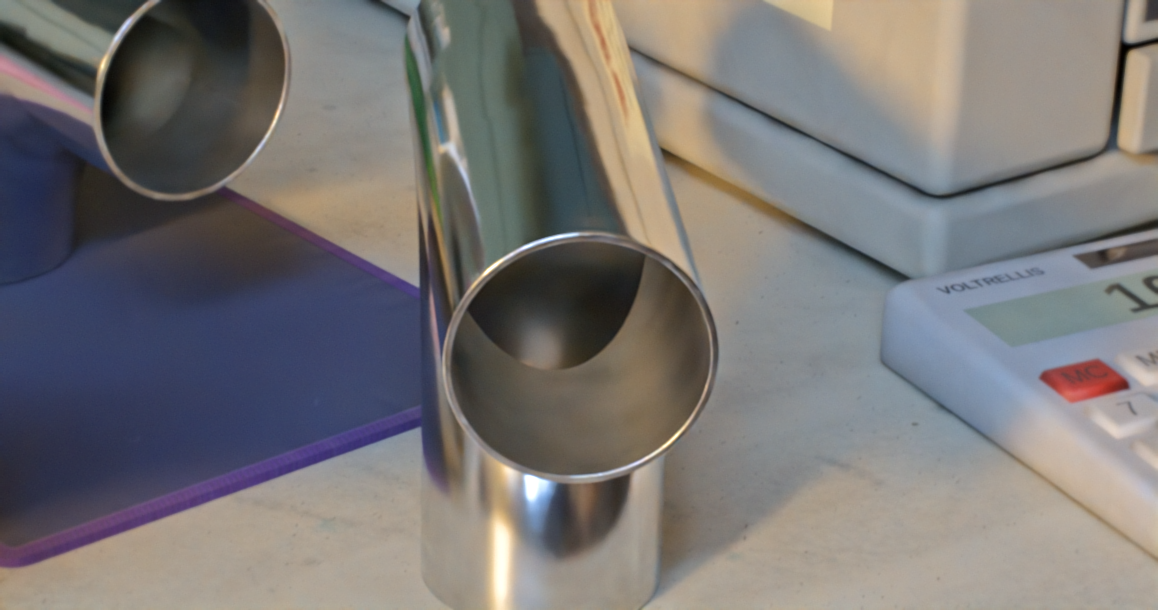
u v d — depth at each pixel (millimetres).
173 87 738
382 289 784
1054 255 777
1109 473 687
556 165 602
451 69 668
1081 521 695
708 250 821
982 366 725
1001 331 739
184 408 721
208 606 647
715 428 729
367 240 818
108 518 673
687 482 704
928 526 690
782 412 738
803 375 756
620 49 688
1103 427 701
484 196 602
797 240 829
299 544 672
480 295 686
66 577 655
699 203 849
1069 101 791
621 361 631
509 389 621
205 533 674
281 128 885
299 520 681
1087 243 835
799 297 796
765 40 814
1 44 705
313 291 782
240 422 716
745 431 728
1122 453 692
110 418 715
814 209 813
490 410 606
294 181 851
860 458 718
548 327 687
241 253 801
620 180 601
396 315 771
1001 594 664
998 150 781
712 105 840
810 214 815
